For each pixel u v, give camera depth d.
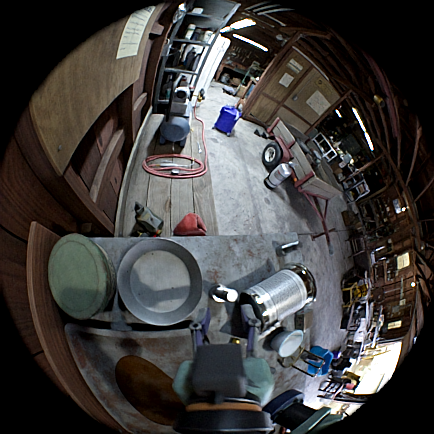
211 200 0.883
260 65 2.794
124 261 0.178
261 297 0.192
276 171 1.557
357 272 2.144
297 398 0.135
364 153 3.549
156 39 0.263
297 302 0.191
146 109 0.911
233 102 2.705
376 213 3.469
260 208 1.607
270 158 1.851
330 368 1.101
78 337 0.101
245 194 1.593
